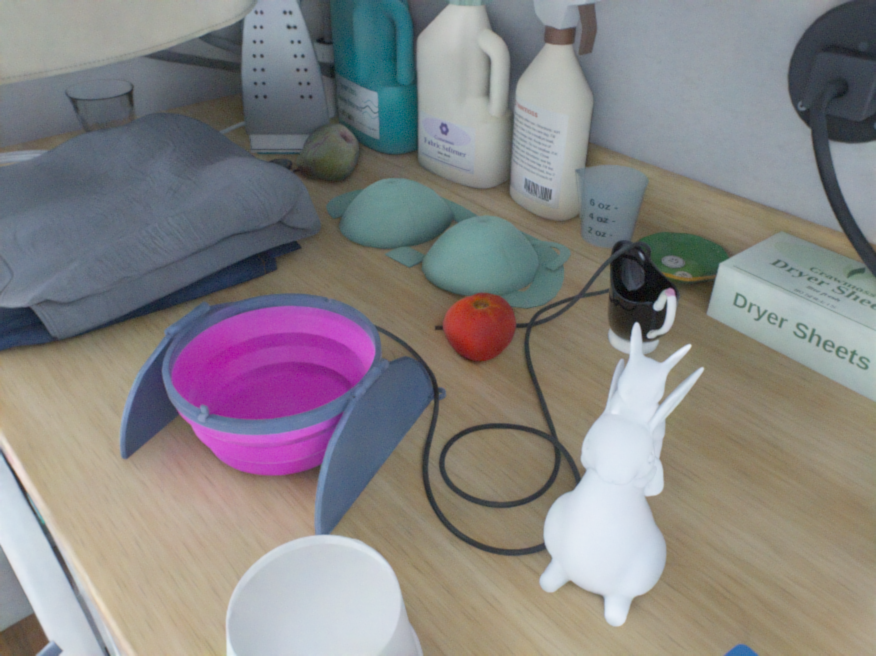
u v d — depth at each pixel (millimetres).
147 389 569
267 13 941
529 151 880
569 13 791
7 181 787
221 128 1143
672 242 834
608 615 457
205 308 598
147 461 574
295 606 404
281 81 990
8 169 796
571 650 449
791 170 750
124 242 680
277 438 507
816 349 660
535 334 711
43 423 608
